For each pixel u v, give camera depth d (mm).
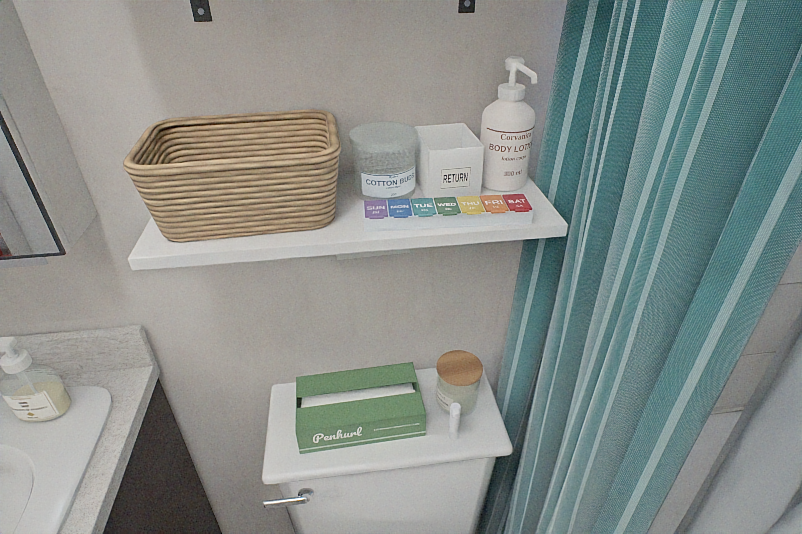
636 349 572
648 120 518
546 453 895
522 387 947
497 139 677
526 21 686
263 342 949
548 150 705
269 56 669
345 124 734
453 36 685
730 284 501
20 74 602
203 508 1146
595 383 702
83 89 663
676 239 491
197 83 677
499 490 1157
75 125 687
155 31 636
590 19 598
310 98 707
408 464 854
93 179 732
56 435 775
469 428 904
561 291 745
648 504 713
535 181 747
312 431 836
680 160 443
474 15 674
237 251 601
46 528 657
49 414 786
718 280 501
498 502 1211
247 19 642
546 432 858
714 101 414
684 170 449
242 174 565
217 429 1069
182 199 573
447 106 739
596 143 612
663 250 496
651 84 506
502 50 704
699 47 451
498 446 873
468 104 741
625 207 578
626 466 690
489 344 1030
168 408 987
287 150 718
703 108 417
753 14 379
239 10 635
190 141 691
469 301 957
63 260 799
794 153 422
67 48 634
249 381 1001
